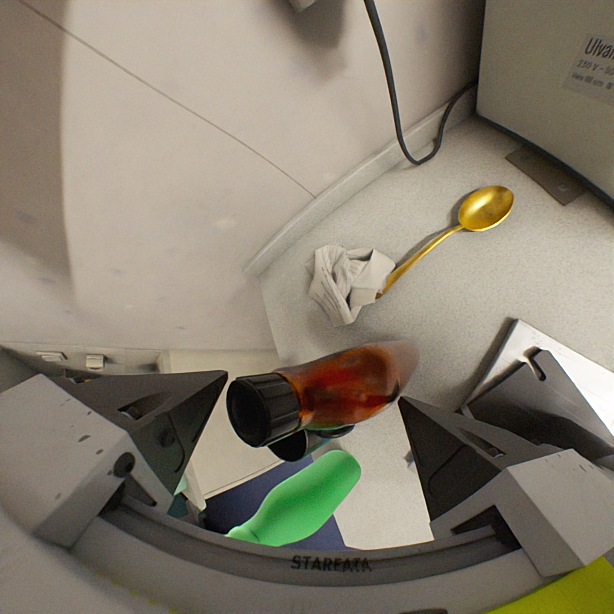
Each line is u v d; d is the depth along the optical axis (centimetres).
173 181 18.2
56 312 24.3
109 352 47.6
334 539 89.4
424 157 19.8
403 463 19.0
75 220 14.6
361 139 20.1
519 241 12.9
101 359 45.8
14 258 12.3
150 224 22.0
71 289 22.6
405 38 8.2
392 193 24.2
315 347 30.7
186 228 25.9
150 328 46.9
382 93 13.8
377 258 22.5
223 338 71.2
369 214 26.6
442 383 18.2
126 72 6.6
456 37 7.4
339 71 11.3
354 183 26.1
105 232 18.7
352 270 23.6
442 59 9.6
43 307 21.4
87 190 12.9
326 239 31.5
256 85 11.5
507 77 7.2
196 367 69.9
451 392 17.3
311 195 28.4
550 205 10.1
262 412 6.3
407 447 19.2
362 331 26.0
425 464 5.3
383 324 24.2
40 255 14.6
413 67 10.7
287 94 13.1
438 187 19.5
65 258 17.6
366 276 23.7
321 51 9.4
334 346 28.6
